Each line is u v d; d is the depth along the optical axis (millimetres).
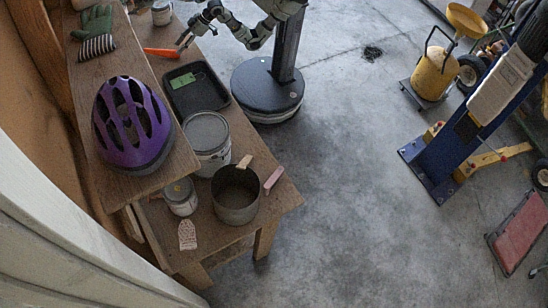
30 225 214
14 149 219
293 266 1874
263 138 2290
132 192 588
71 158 791
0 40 436
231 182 1134
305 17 3047
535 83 1188
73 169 768
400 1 3498
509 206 2223
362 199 2135
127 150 531
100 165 607
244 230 1085
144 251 1304
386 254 1958
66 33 803
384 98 2609
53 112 755
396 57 2905
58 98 826
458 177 2205
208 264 1542
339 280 1853
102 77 722
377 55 2875
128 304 548
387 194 2172
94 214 793
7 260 206
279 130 2337
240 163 998
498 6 3076
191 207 1050
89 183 894
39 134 573
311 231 1994
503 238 1928
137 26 1550
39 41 638
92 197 856
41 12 579
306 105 2475
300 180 2160
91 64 742
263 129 2327
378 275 1885
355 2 3318
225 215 1008
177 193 995
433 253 1982
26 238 206
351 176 2213
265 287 1795
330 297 1797
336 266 1896
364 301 1797
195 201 1061
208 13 1270
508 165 2435
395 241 2007
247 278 1811
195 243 1041
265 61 2310
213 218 1093
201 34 1327
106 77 723
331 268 1887
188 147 650
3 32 458
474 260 1971
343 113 2477
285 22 1773
